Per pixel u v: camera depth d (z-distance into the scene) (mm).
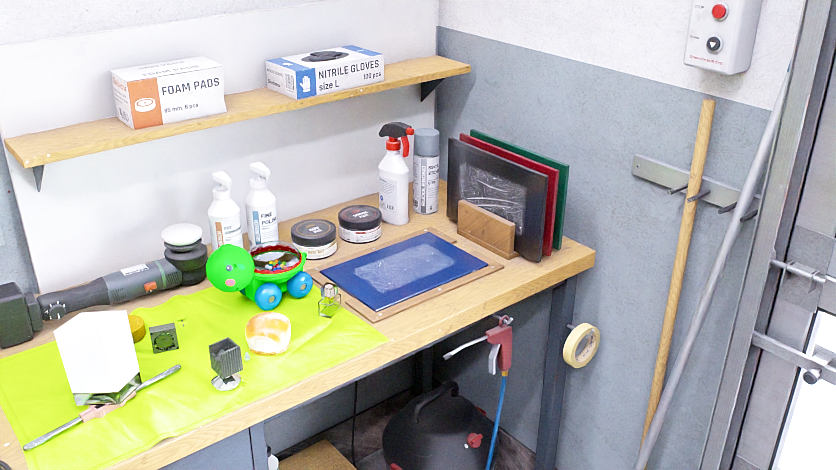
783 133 1229
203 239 1718
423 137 1793
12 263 1492
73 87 1420
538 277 1611
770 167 1268
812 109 1234
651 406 1701
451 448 1933
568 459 2054
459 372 2345
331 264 1637
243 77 1638
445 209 1911
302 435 2190
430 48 1943
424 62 1887
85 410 1189
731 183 1445
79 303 1424
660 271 1637
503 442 2251
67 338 1165
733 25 1280
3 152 1409
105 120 1467
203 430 1181
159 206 1620
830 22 1174
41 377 1284
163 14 1510
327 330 1422
